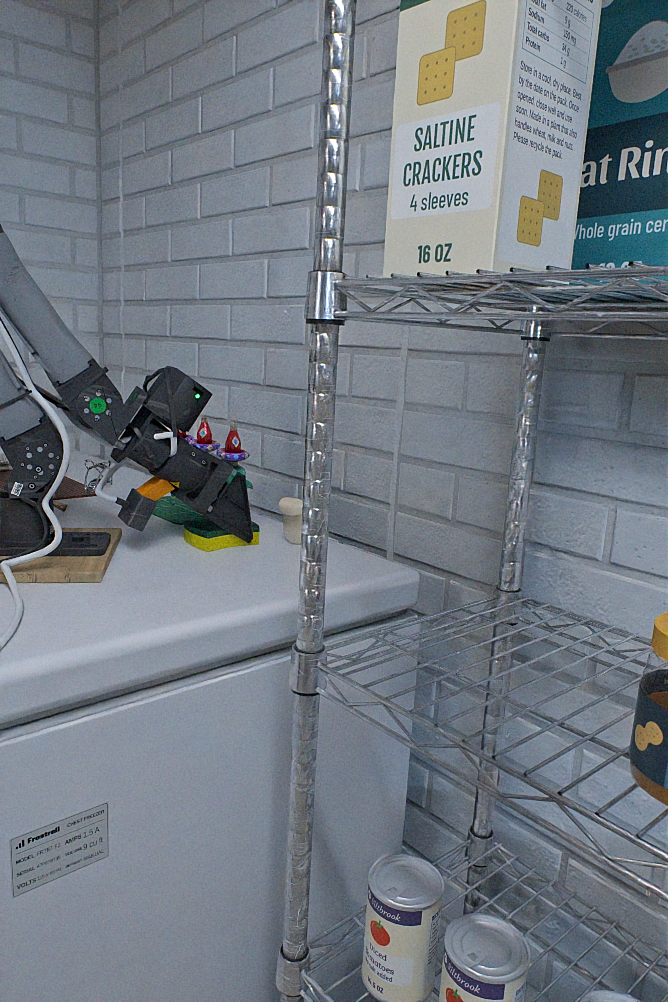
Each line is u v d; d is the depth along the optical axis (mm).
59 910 675
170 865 751
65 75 1628
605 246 659
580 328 792
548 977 976
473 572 996
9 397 823
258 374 1323
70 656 638
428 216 566
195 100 1386
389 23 1009
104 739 671
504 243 534
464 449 986
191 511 1164
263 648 782
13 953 653
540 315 463
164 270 1537
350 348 1140
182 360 1520
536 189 547
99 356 1809
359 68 1060
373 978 716
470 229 539
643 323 740
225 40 1298
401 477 1080
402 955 696
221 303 1397
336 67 574
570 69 547
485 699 1009
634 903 864
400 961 697
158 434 890
